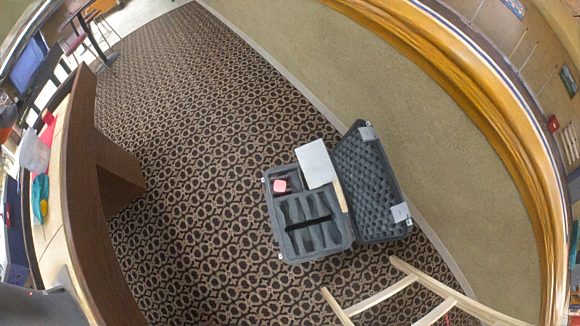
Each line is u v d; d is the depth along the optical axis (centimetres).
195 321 80.6
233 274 94.9
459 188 68.5
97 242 37.5
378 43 67.9
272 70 158.6
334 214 97.4
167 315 79.6
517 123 33.6
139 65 167.2
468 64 41.4
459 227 76.5
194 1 237.4
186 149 125.4
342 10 69.4
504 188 46.3
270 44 142.4
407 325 80.8
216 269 95.4
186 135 130.0
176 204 109.4
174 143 127.1
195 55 169.1
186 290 88.4
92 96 67.5
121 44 194.7
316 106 141.1
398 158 97.1
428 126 69.9
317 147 102.7
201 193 113.3
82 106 55.7
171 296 85.5
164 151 124.2
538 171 28.7
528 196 34.6
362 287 93.3
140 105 142.2
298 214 100.5
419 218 104.1
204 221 106.4
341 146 97.0
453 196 73.6
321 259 100.3
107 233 44.6
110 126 132.8
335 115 127.6
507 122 37.5
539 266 24.8
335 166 103.9
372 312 86.5
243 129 133.0
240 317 84.5
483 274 66.4
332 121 134.4
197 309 84.1
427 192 88.9
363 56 78.9
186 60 166.1
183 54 170.7
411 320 82.1
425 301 86.8
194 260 96.4
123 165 91.8
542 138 160.8
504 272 50.2
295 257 86.2
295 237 95.5
